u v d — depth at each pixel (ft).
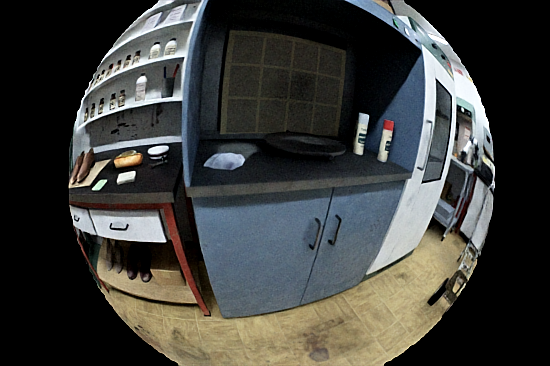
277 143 2.374
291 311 3.257
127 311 1.830
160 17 1.749
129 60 1.919
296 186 1.867
